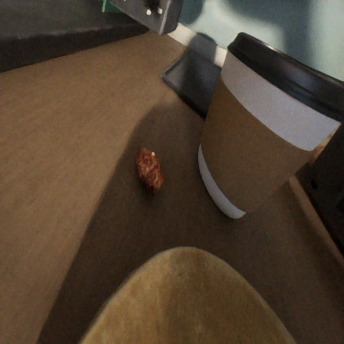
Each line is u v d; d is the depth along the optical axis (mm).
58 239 55
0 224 53
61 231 57
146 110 132
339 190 105
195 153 114
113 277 53
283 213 102
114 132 101
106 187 74
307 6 286
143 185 82
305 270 79
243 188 74
